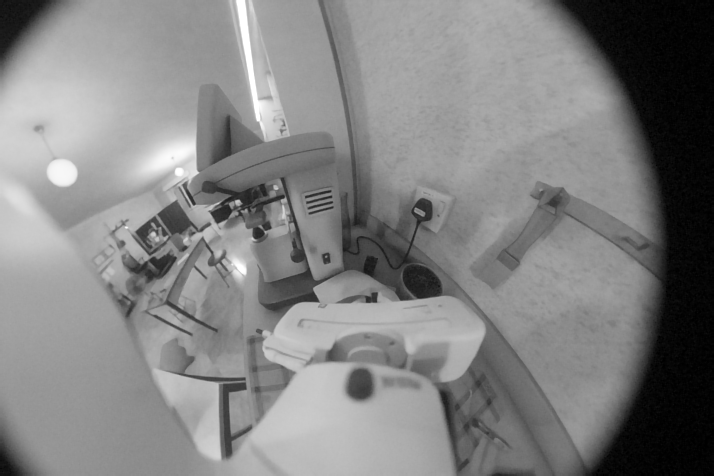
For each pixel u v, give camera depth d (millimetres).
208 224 2902
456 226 161
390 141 227
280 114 640
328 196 195
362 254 424
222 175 128
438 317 65
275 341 112
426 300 91
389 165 279
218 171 123
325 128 297
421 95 81
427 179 190
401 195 292
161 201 3757
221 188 129
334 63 136
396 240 368
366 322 97
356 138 332
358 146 353
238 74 675
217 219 3446
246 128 128
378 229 448
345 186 454
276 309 343
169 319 1338
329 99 228
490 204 78
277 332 110
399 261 360
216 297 1549
